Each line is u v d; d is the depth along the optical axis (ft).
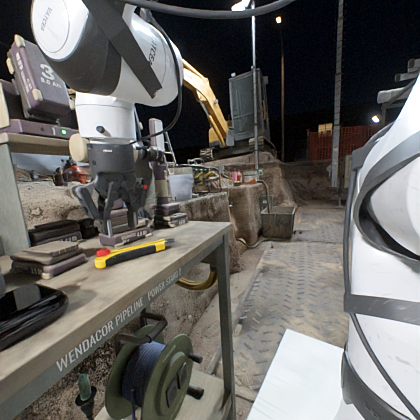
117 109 1.048
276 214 10.501
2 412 0.623
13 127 1.428
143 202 1.424
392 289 0.609
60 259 1.235
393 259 0.664
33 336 0.733
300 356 1.281
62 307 0.829
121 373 2.158
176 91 1.023
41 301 0.784
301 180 25.767
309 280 6.329
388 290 0.613
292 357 1.277
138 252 1.421
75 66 0.654
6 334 0.674
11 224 1.524
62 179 8.394
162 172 2.370
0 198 1.525
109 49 0.643
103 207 1.261
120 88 0.792
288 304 5.260
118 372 2.124
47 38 0.624
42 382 0.717
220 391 2.603
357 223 0.585
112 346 2.928
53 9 0.591
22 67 1.399
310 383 1.114
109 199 1.198
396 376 0.566
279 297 5.579
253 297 5.650
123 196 1.292
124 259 1.369
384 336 0.580
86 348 0.860
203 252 1.829
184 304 4.612
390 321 0.570
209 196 5.592
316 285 6.055
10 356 0.652
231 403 2.610
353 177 0.662
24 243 1.492
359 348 0.668
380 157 0.461
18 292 0.856
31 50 1.420
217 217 6.380
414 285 0.591
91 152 1.105
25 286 0.904
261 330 4.439
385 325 0.577
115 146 1.104
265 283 6.336
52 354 0.697
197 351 4.017
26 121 1.429
